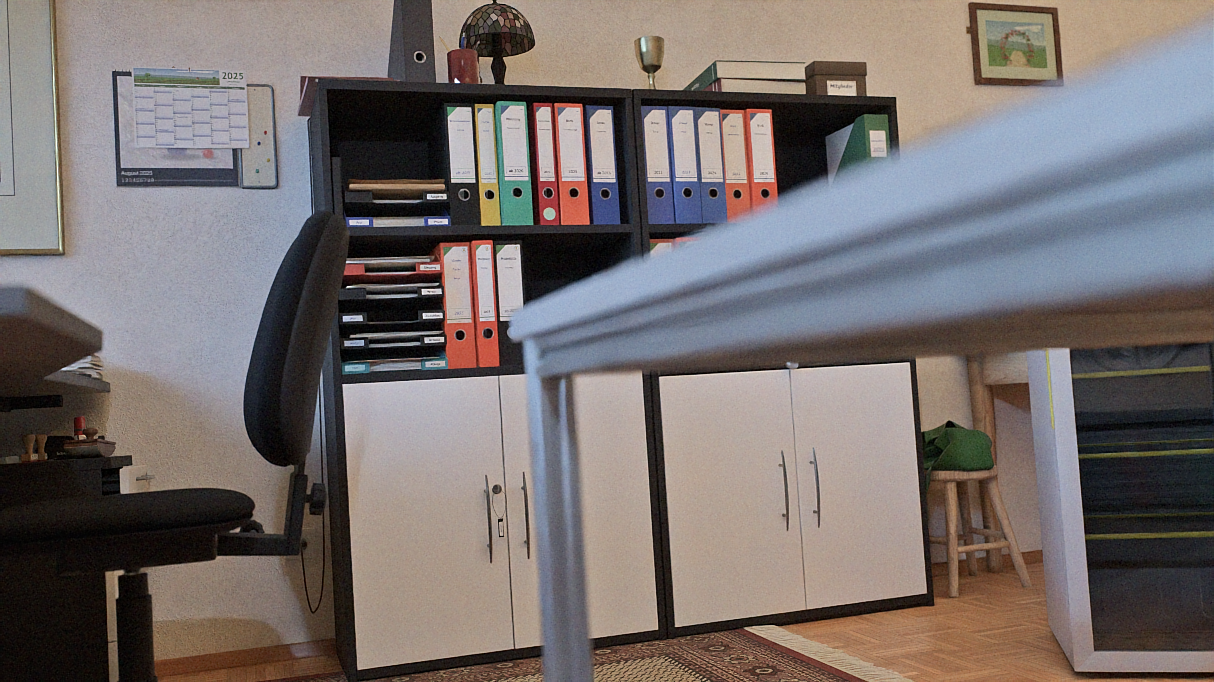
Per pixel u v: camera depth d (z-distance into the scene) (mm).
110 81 2861
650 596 2809
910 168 420
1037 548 3669
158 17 2908
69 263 2802
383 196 2740
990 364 3491
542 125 2812
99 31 2860
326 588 2948
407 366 2663
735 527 2895
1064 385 2273
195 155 2907
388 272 2696
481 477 2693
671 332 711
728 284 605
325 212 1907
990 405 3535
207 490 1967
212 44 2946
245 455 2905
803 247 502
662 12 3366
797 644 2712
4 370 1555
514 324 1042
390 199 2775
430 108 2861
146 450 2831
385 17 3097
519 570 2707
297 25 3020
